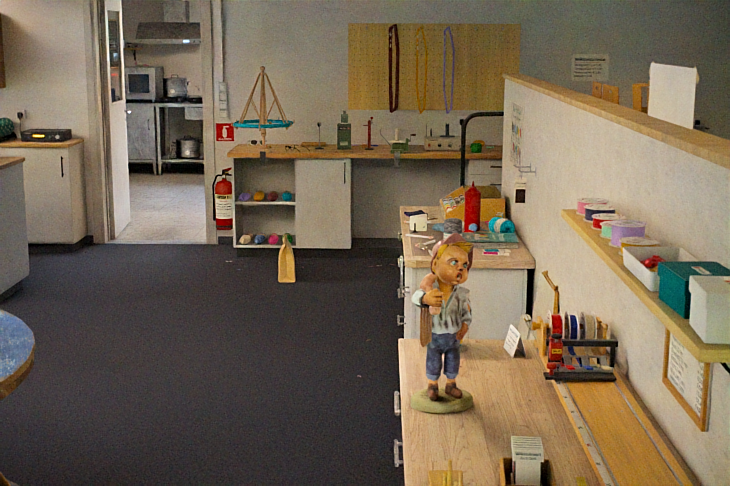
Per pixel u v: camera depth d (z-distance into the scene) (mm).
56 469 4318
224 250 8597
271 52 8510
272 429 4758
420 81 8501
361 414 4947
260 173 8613
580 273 3397
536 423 2423
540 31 8428
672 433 2311
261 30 8475
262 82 7919
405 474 2146
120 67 9453
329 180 8134
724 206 1971
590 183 3245
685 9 8367
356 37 8441
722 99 8506
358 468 4339
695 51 8433
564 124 3717
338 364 5684
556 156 3883
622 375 2761
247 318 6581
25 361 3310
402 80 8503
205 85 8563
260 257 8338
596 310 3140
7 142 8349
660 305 1889
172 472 4293
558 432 2369
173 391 5253
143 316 6619
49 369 5585
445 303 2467
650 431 2328
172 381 5401
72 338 6145
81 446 4557
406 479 2120
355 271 7866
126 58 13296
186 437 4662
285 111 8605
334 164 8107
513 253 4498
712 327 1655
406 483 2101
